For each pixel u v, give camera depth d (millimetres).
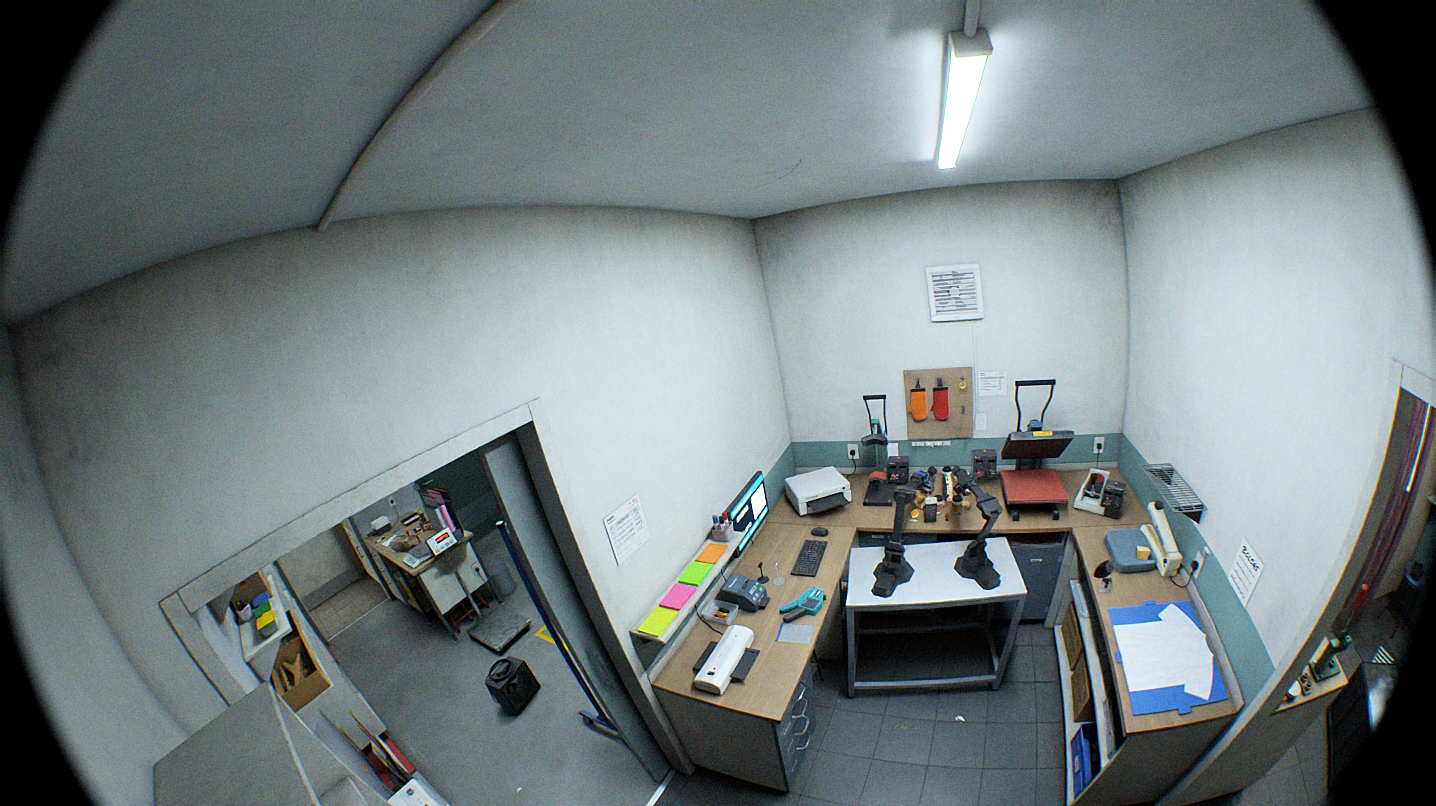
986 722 1694
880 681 2222
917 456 2852
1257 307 678
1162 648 940
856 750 1811
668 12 409
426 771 1813
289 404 630
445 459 977
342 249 719
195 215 315
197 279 415
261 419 571
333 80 285
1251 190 550
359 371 783
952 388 2572
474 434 1059
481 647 3061
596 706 2077
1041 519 2002
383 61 306
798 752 1676
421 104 442
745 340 2605
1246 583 689
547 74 498
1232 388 893
